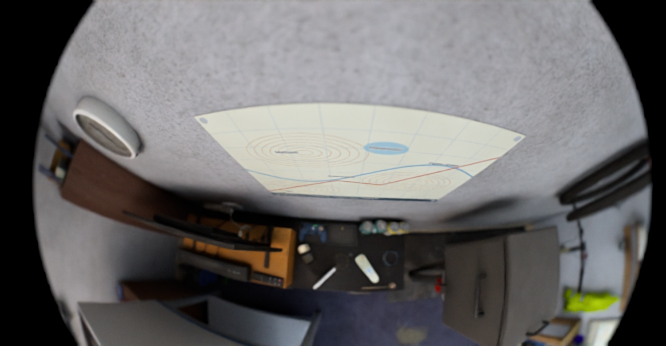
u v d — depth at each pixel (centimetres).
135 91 13.2
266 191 58.4
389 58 14.7
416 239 145.3
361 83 18.2
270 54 14.4
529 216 97.4
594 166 18.7
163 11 5.6
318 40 13.2
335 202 66.2
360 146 30.3
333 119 24.2
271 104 21.5
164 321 40.3
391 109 21.5
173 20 7.2
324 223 99.2
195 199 84.2
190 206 93.1
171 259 111.6
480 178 38.9
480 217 90.3
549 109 13.4
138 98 14.7
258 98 20.3
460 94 17.3
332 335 114.1
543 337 45.4
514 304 27.7
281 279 75.6
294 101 21.1
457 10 8.2
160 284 85.5
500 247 38.1
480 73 13.6
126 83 10.9
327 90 19.4
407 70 15.8
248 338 90.9
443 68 14.5
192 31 9.4
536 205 64.5
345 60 15.4
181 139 27.8
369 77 17.3
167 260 106.1
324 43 13.6
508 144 23.8
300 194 58.6
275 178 46.2
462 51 12.0
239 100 20.3
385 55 14.4
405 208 70.5
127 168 42.8
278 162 37.3
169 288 87.8
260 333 93.8
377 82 17.8
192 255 72.8
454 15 8.8
